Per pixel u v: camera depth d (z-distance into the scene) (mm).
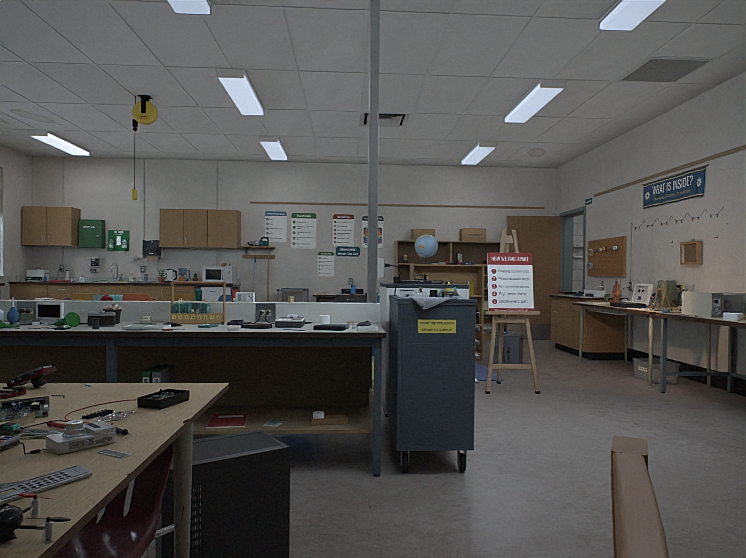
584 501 2585
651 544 250
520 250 9254
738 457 3249
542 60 4809
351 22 4132
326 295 8741
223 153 8661
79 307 3275
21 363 3298
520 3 3813
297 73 5174
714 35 4278
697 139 5685
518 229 9250
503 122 6756
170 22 4162
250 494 1870
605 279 7681
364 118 6926
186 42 4517
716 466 3088
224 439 2035
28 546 644
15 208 8591
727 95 5241
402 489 2706
